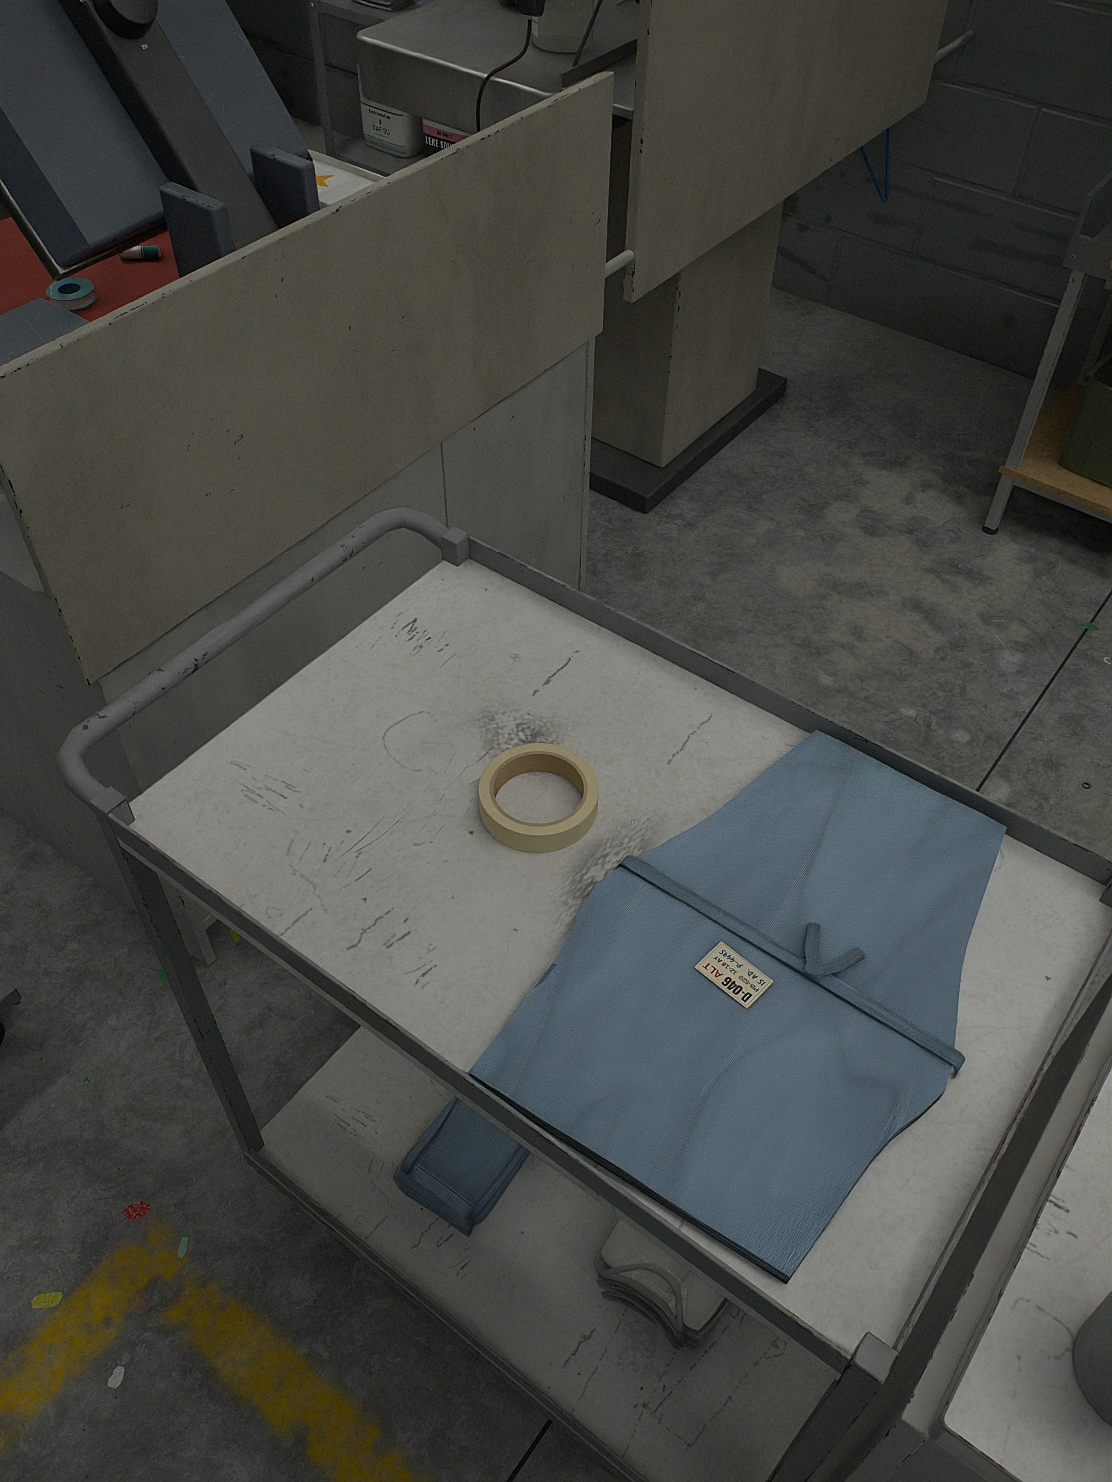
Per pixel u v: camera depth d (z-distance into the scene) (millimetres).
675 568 2479
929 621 2384
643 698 1114
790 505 2629
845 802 1014
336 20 3645
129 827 968
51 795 1789
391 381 1541
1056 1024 896
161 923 1105
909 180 2882
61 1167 1620
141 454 1267
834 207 3037
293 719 1088
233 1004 1789
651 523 2578
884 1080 846
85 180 1260
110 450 1232
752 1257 771
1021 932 949
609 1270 1322
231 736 1073
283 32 3803
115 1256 1544
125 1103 1683
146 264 1497
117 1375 1451
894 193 2923
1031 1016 900
